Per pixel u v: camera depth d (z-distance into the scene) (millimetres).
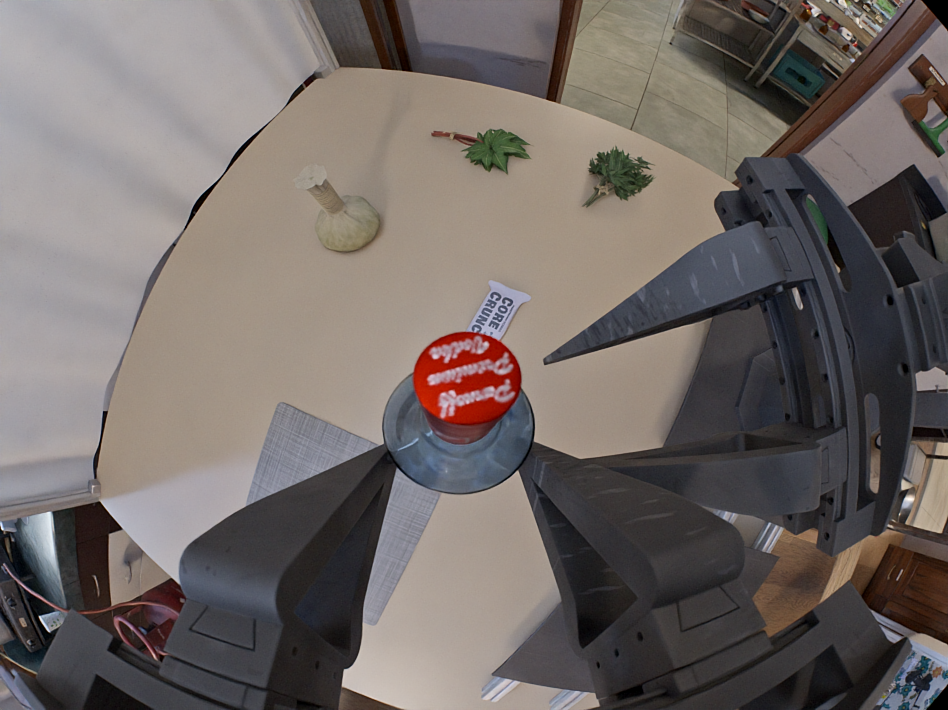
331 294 481
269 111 530
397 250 481
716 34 1211
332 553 56
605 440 426
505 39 859
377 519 87
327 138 526
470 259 471
